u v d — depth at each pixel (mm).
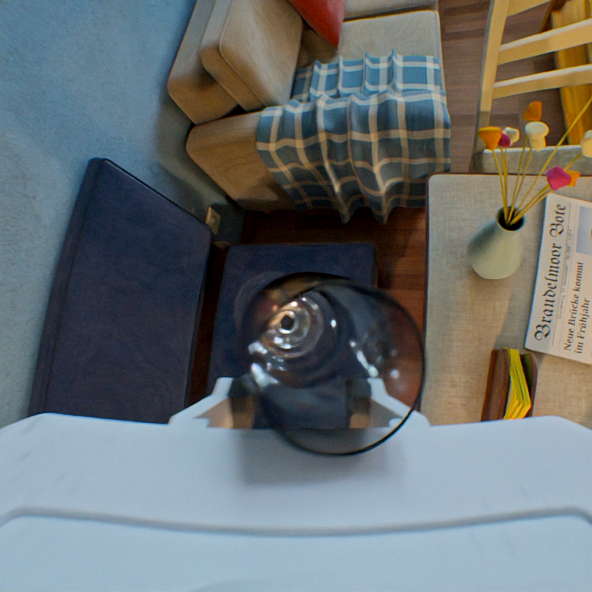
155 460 91
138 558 65
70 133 719
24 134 620
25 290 651
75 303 666
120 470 86
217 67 879
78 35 707
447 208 622
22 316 647
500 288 563
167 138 1049
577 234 532
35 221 663
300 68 1228
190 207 1199
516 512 74
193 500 79
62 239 732
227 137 1021
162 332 900
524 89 730
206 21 969
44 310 697
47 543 67
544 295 531
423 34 1108
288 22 1100
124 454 92
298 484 86
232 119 1029
